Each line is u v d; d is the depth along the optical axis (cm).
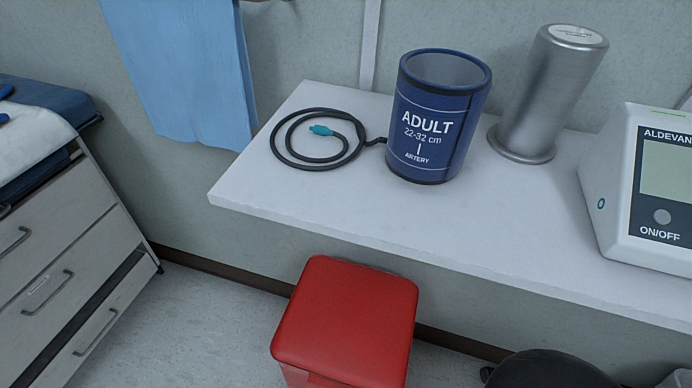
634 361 95.6
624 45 46.6
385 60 57.8
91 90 85.0
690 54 45.2
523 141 47.1
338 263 92.2
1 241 75.7
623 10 44.1
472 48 52.5
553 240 38.6
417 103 36.9
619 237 34.9
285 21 58.3
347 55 59.2
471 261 36.1
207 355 115.6
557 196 43.8
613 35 46.2
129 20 57.4
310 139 50.1
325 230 39.2
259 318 125.5
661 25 44.0
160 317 124.1
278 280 126.1
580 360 71.8
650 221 34.8
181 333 120.4
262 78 67.6
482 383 113.2
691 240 33.9
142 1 54.3
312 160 45.8
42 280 86.7
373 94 60.3
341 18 55.2
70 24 72.6
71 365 100.8
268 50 63.0
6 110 72.8
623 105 39.5
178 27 55.1
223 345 118.2
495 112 58.4
